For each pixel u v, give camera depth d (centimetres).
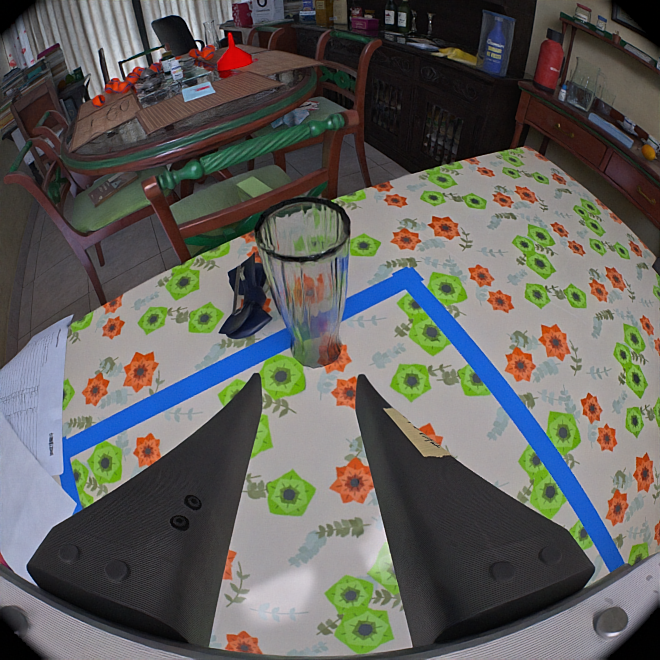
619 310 45.3
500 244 53.6
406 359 42.8
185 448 7.6
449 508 5.6
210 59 125.1
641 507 27.3
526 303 46.7
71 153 80.7
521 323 44.9
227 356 44.0
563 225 57.0
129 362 43.9
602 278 49.3
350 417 39.1
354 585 28.6
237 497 8.2
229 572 29.4
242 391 11.5
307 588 28.6
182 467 6.8
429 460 7.4
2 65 118.5
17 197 166.5
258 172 108.6
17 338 132.1
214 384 41.8
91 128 89.1
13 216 157.1
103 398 40.9
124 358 44.2
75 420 38.9
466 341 43.7
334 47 166.7
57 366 43.6
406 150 172.0
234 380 42.1
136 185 111.5
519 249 52.9
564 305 46.3
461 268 50.7
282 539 31.7
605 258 52.1
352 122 55.8
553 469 33.3
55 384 41.9
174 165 156.1
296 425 38.8
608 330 43.3
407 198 60.3
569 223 57.4
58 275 155.0
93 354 44.8
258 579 29.1
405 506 6.3
